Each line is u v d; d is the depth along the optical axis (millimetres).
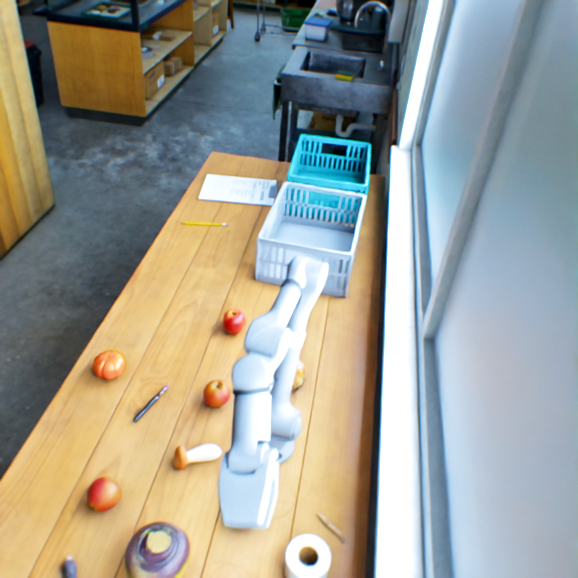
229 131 4780
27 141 3208
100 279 3085
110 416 1395
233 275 1883
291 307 1064
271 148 4579
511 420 2530
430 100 2125
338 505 1254
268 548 1165
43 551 1125
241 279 1870
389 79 3336
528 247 3695
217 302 1768
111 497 1170
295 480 1295
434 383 1224
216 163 2520
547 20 899
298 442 1378
